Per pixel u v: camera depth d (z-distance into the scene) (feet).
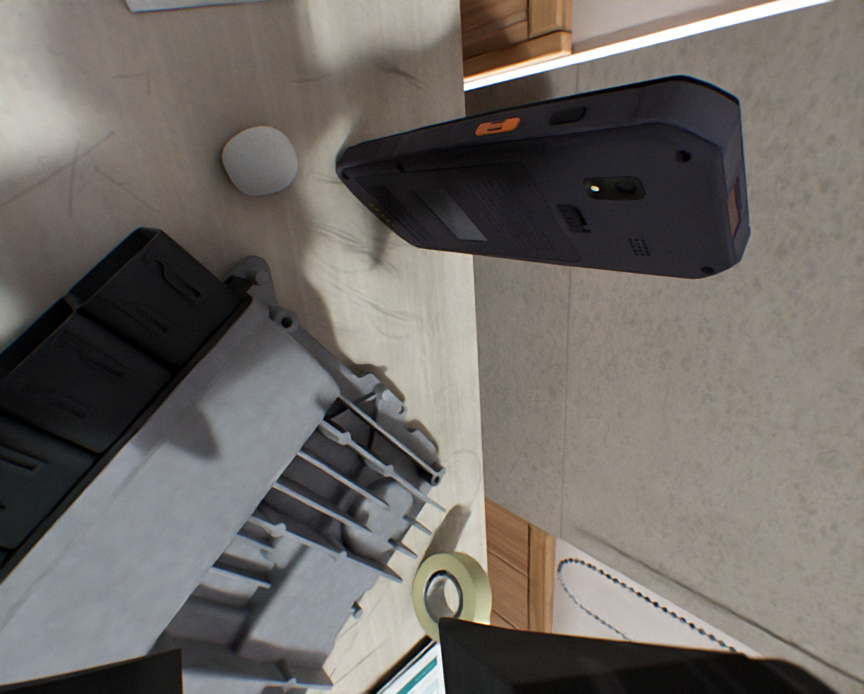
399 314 0.804
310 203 0.635
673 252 0.433
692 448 0.886
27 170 0.421
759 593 0.883
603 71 0.783
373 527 0.750
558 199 0.440
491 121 0.429
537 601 1.509
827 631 0.812
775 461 0.781
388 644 1.002
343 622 0.842
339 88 0.626
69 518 0.392
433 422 0.939
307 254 0.650
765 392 0.757
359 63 0.639
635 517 1.043
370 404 0.768
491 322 1.170
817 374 0.695
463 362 0.966
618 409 0.982
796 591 0.828
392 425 0.818
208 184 0.536
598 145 0.348
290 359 0.523
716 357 0.797
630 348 0.913
